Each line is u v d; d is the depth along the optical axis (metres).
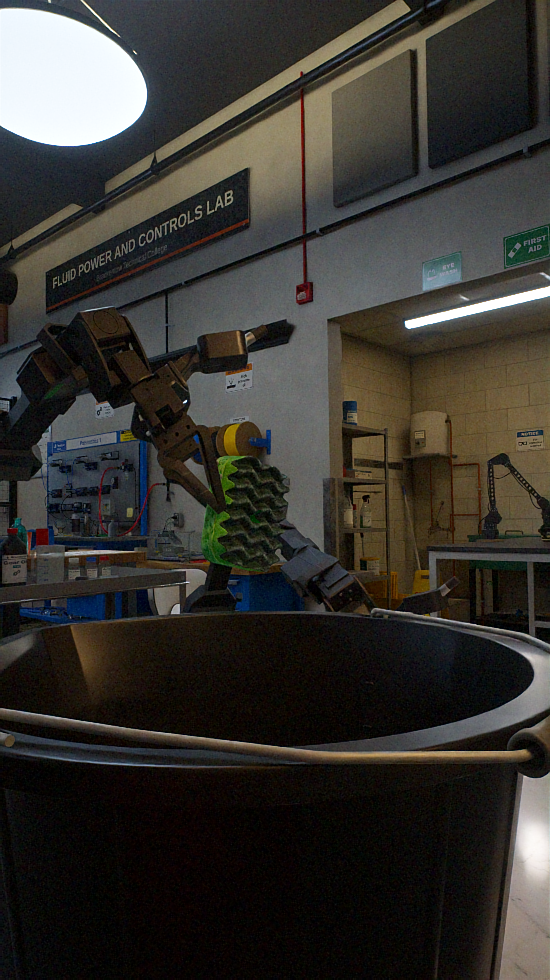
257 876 0.214
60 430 6.671
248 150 4.914
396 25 3.798
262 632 0.508
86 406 6.352
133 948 0.219
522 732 0.211
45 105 2.952
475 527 6.117
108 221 6.149
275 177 4.724
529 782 0.823
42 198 6.486
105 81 2.930
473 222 3.696
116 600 4.914
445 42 3.777
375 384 6.106
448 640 0.428
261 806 0.212
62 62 2.793
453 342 6.119
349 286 4.267
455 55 3.733
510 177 3.557
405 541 6.422
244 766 0.195
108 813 0.217
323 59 4.443
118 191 5.662
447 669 0.424
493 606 5.853
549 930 0.529
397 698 0.455
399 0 4.047
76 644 0.464
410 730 0.443
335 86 4.371
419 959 0.236
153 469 5.628
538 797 0.779
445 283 3.804
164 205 5.584
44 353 0.643
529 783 0.820
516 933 0.526
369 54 4.191
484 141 3.608
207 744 0.202
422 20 3.893
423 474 6.492
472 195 3.703
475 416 6.135
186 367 0.619
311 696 0.492
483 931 0.263
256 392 4.817
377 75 4.088
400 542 6.350
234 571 4.023
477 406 6.123
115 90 2.996
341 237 4.317
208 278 5.192
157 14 4.148
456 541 6.244
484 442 6.072
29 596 2.032
